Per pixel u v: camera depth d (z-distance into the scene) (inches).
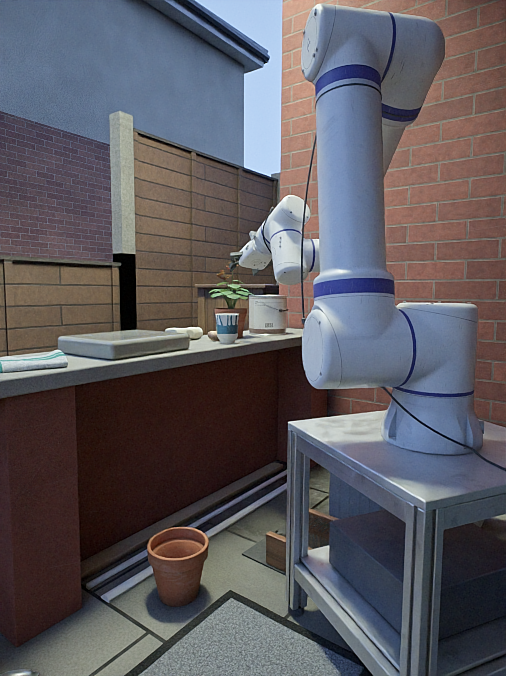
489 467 31.85
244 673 36.40
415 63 35.90
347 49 34.21
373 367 33.22
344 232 33.90
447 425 34.38
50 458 40.73
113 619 42.87
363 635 33.77
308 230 83.61
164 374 60.24
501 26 63.30
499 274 65.73
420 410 35.17
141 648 39.42
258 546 54.88
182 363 52.03
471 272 67.90
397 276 74.52
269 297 71.96
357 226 33.70
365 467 31.83
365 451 34.87
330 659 37.84
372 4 73.62
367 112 34.16
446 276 70.03
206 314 109.37
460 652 31.68
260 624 41.76
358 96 34.05
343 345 32.48
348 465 33.94
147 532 56.99
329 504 61.04
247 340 65.44
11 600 39.24
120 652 38.97
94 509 52.88
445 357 34.13
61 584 42.40
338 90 34.35
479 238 66.92
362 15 34.41
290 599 43.36
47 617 41.48
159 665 37.12
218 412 69.55
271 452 82.05
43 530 40.63
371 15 34.60
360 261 33.60
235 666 37.07
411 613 28.30
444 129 68.63
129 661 38.03
